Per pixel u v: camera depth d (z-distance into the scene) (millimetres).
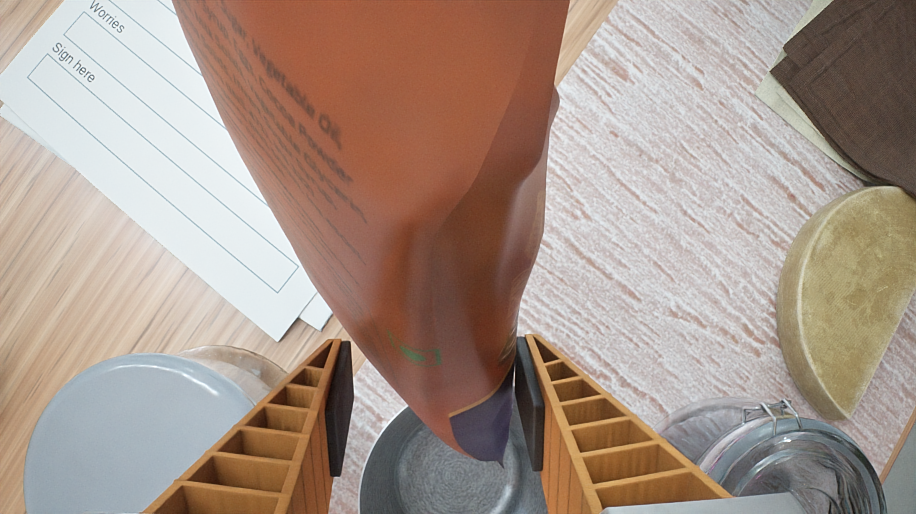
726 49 432
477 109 61
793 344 394
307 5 71
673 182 418
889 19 436
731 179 423
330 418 140
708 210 419
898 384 421
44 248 375
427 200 71
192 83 390
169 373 253
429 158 67
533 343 165
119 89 384
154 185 381
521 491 375
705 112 426
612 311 405
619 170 415
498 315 112
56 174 380
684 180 419
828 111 427
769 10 439
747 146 426
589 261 407
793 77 429
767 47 436
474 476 379
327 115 76
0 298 369
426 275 86
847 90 426
